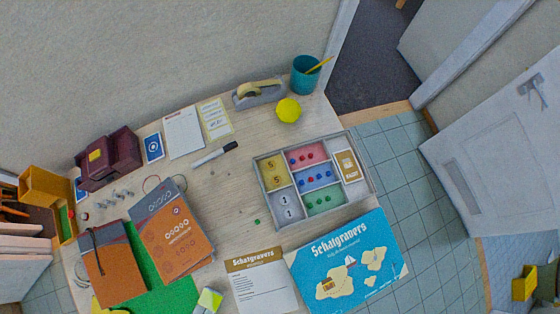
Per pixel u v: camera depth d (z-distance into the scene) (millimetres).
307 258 506
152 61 414
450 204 1395
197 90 596
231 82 626
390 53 1591
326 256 508
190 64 484
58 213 532
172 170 582
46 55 213
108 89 414
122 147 532
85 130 488
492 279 1322
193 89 584
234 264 553
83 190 550
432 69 1366
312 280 498
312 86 595
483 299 1292
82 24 217
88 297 509
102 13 225
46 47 198
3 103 202
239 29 434
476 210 1182
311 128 619
